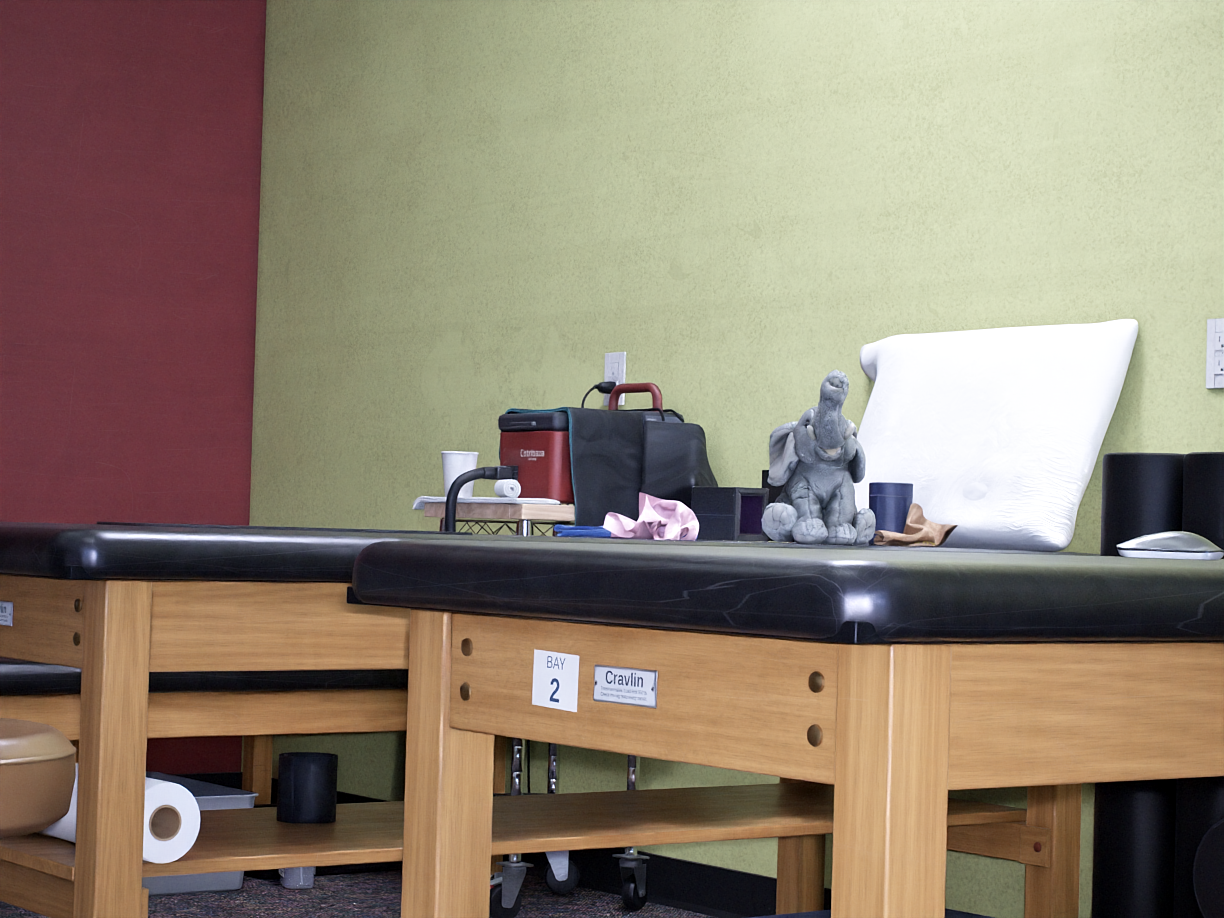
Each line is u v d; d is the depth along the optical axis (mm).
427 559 2318
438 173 6076
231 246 6745
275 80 6754
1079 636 1984
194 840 3268
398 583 2348
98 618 3122
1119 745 2066
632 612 2058
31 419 6407
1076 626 1976
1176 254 4206
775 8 5076
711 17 5243
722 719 2080
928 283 4685
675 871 5219
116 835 3115
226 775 6723
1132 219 4288
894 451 4469
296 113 6653
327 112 6521
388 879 5499
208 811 3828
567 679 2258
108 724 3110
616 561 2090
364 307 6331
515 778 4960
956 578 1908
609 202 5507
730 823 3870
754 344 5087
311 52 6601
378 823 3738
